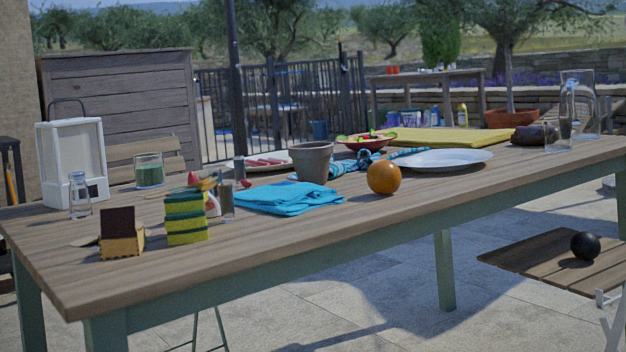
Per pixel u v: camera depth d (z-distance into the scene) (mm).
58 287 877
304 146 1512
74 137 1453
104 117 3801
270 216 1189
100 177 1488
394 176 1259
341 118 8436
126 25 32896
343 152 1958
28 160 3498
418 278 2778
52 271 956
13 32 3454
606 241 1621
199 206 1061
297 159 1430
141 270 922
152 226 1192
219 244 1025
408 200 1222
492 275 2736
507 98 5646
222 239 1054
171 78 4062
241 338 2314
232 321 2479
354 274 2903
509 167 1472
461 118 6094
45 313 2750
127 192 1584
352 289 2714
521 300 2444
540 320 2247
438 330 2237
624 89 5080
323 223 1102
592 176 1620
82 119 1460
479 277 2726
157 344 2326
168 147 2095
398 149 1919
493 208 1377
